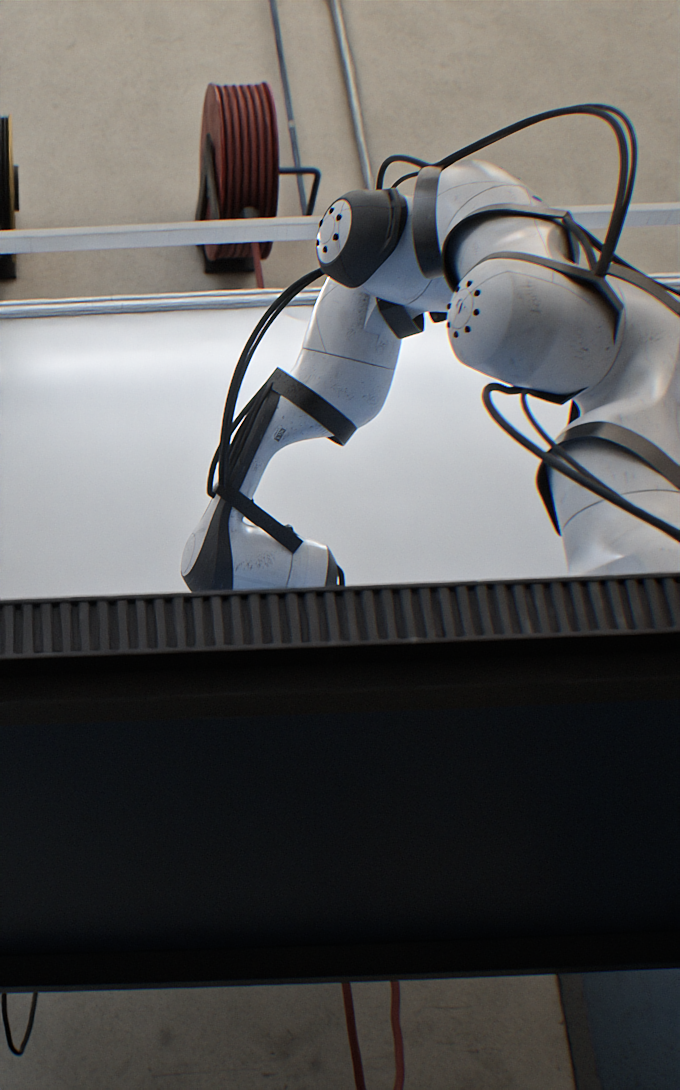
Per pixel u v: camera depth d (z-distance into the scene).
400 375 2.221
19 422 2.223
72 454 2.191
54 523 2.139
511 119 3.483
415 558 2.076
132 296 2.295
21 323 2.309
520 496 2.112
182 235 2.172
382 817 1.334
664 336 1.218
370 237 1.481
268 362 2.246
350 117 3.499
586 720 1.125
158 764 1.197
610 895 1.606
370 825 1.355
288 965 1.777
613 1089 2.605
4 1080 2.503
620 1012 2.668
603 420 1.169
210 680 0.971
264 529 1.655
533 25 3.629
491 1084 2.471
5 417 2.229
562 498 1.185
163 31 3.653
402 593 0.948
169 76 3.579
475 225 1.361
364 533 2.100
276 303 1.525
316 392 1.618
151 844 1.396
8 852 1.412
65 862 1.446
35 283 3.294
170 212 3.378
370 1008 2.538
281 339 2.265
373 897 1.589
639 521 1.111
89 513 2.143
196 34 3.644
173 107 3.530
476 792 1.276
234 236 2.175
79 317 2.307
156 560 2.100
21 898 1.566
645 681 0.955
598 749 1.184
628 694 0.975
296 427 1.629
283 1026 2.529
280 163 3.437
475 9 3.661
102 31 3.659
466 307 1.223
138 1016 2.546
